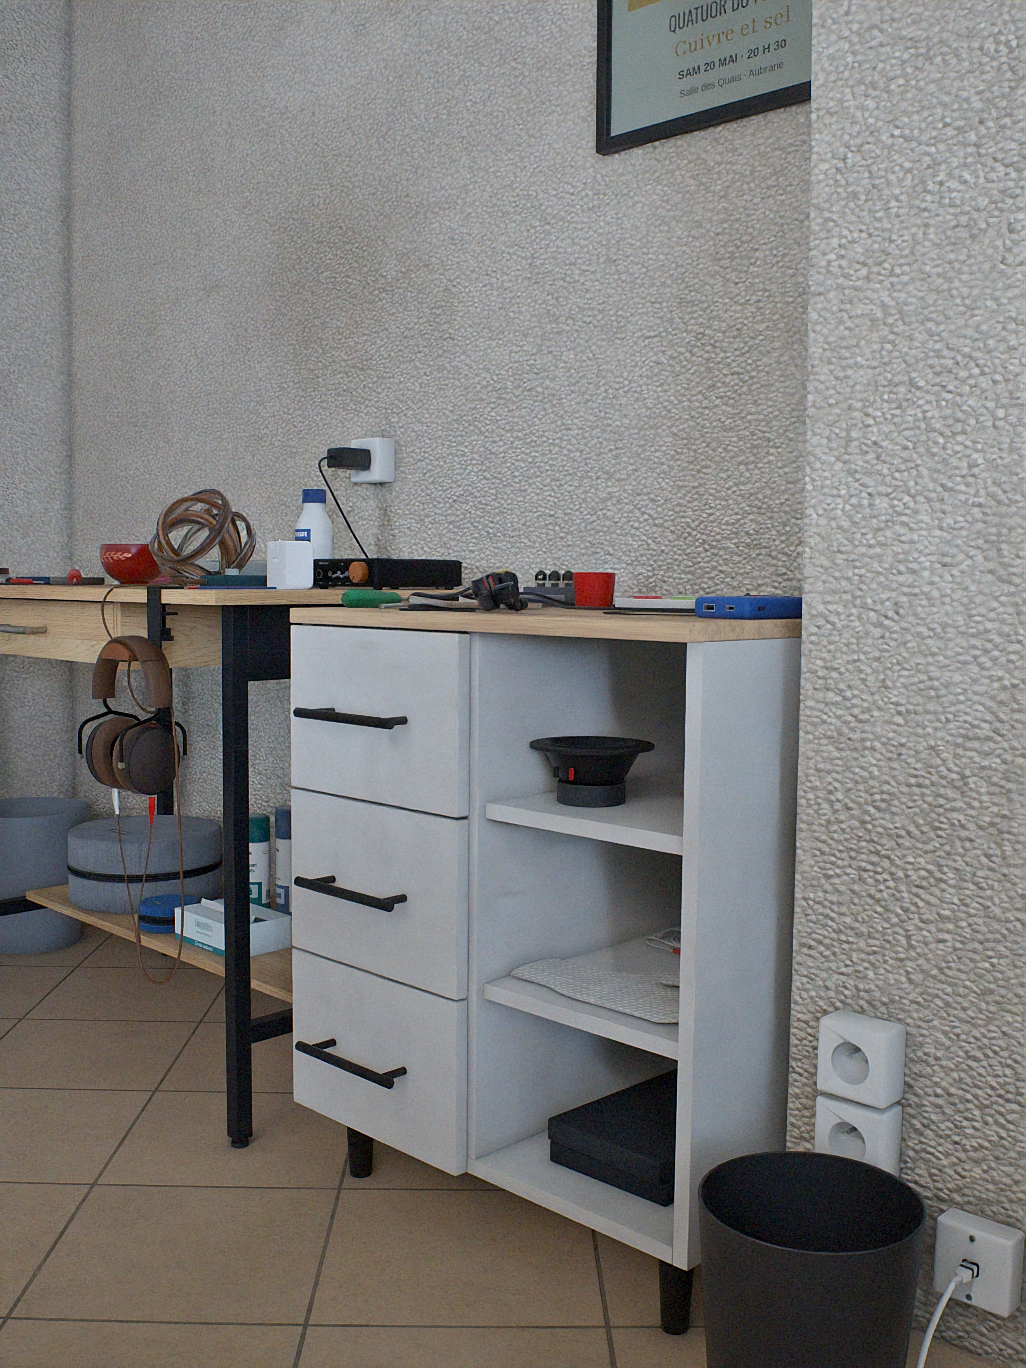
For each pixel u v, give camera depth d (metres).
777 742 1.308
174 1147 1.749
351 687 1.537
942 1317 1.176
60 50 2.886
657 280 1.796
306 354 2.345
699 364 1.755
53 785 2.987
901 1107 1.194
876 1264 1.020
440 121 2.079
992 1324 1.143
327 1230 1.531
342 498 2.292
